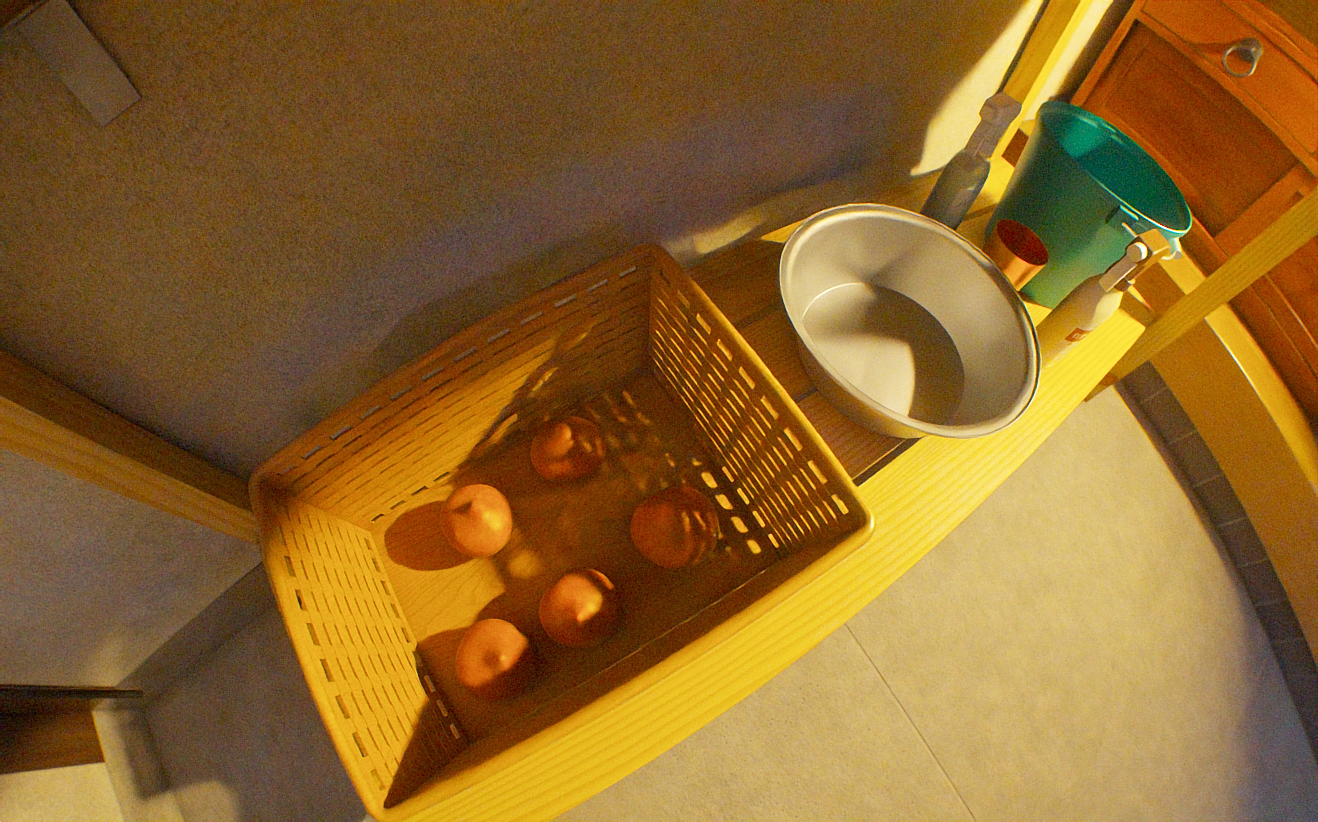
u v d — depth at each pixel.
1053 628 0.678
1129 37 0.456
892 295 0.558
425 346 0.484
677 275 0.366
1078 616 0.683
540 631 0.441
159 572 0.433
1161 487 0.756
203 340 0.292
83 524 0.304
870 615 0.687
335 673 0.301
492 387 0.411
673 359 0.452
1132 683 0.647
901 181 0.713
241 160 0.211
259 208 0.247
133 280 0.212
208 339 0.295
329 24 0.177
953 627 0.681
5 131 0.091
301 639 0.285
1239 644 0.658
